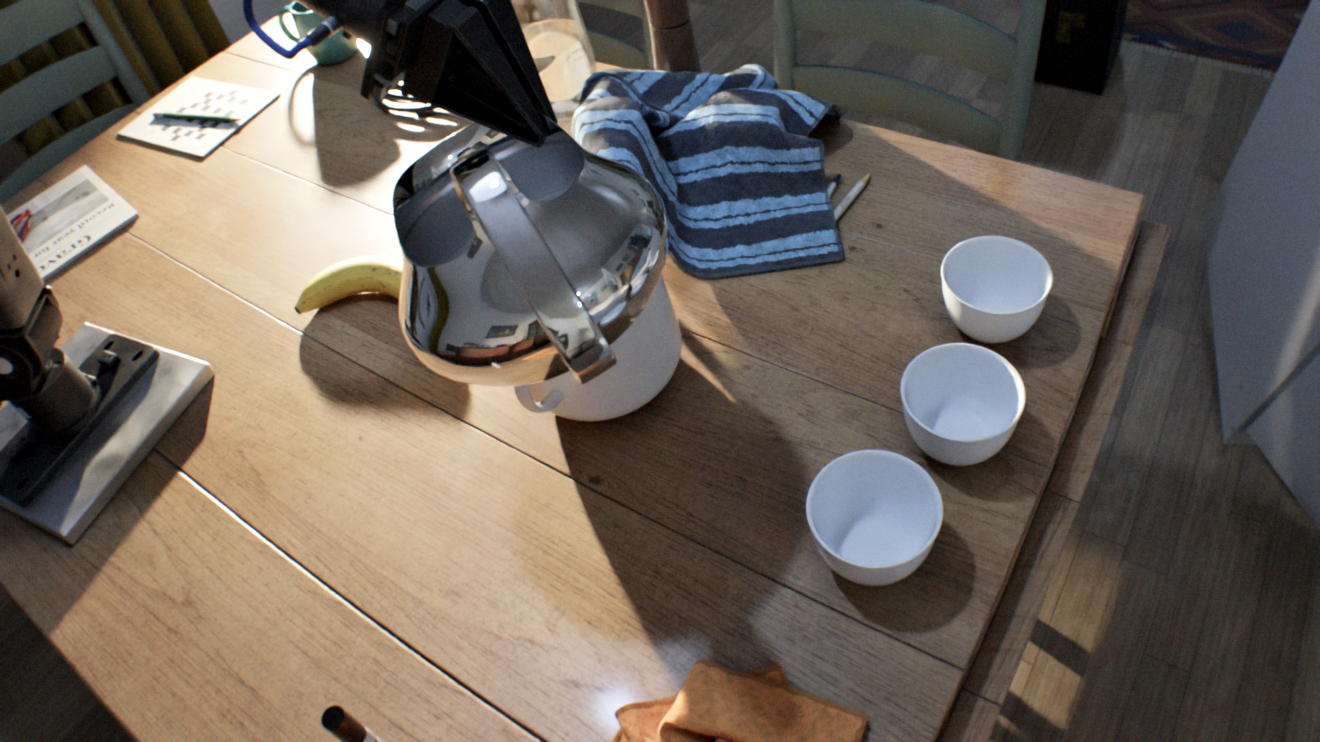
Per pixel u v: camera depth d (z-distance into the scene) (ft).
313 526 2.249
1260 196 4.388
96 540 2.292
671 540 2.093
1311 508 4.052
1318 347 3.611
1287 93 4.068
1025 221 2.704
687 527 2.113
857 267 2.664
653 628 1.937
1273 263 4.159
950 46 3.726
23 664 4.646
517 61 1.809
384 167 3.408
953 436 2.164
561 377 2.208
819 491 1.949
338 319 2.816
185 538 2.265
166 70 5.841
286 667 1.965
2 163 5.565
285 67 4.171
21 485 2.370
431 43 1.715
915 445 2.187
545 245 1.360
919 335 2.440
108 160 3.804
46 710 4.423
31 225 3.480
